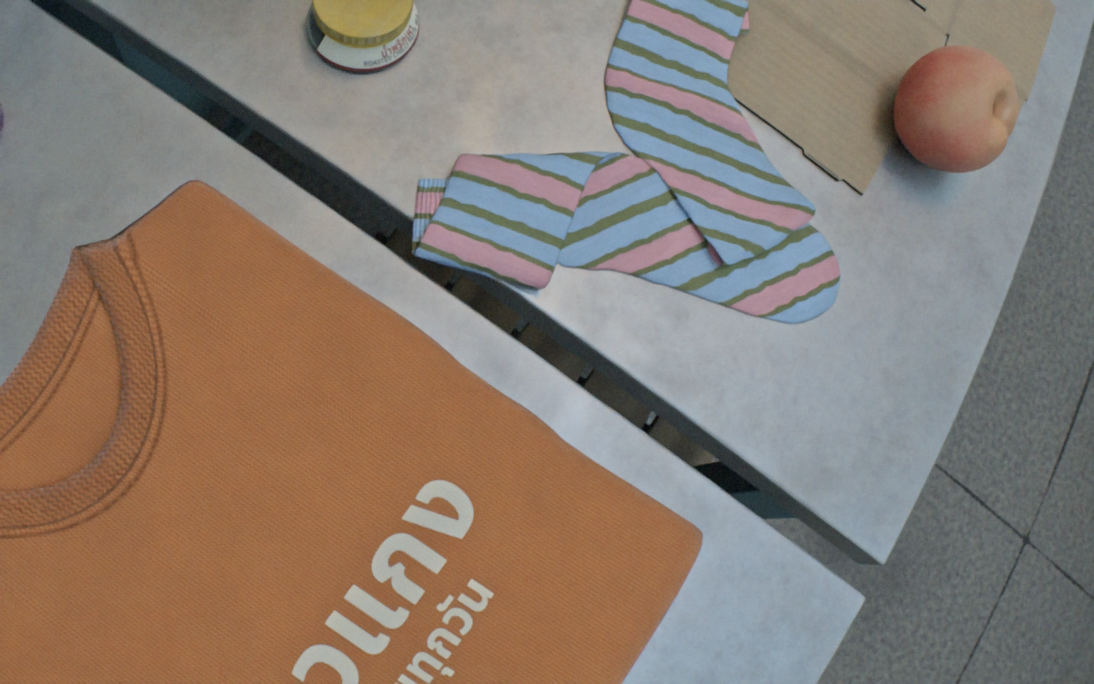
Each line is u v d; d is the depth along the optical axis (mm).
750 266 474
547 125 493
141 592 389
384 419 412
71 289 431
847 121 499
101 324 426
